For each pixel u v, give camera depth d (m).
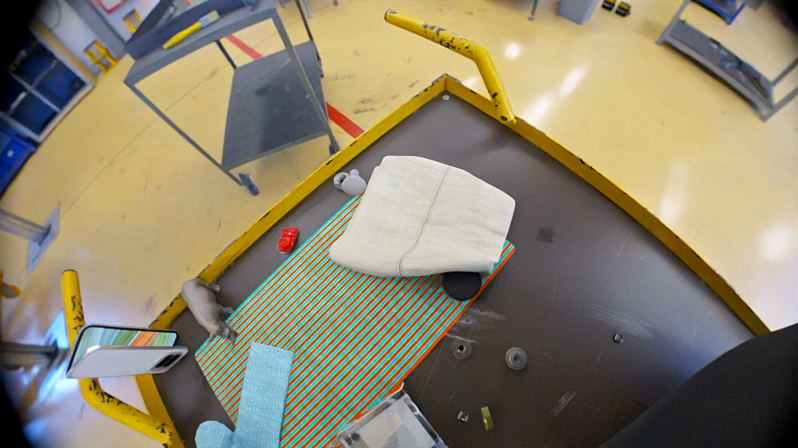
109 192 1.509
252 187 1.277
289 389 0.300
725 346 0.266
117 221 1.384
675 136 1.303
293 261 0.369
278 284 0.357
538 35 1.756
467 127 0.447
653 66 1.583
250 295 0.357
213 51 2.119
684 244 0.307
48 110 2.241
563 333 0.306
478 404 0.283
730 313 0.282
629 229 0.351
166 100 1.876
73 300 0.246
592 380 0.279
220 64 1.978
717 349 0.266
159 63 0.598
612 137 1.320
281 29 0.674
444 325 0.320
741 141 1.265
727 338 0.269
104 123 1.945
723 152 1.237
